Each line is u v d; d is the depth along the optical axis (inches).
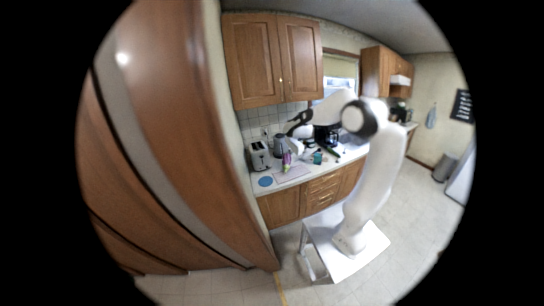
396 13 19.86
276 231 48.16
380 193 10.33
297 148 29.51
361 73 52.09
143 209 12.91
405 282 14.38
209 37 9.02
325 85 52.20
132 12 2.15
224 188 8.76
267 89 31.59
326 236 19.67
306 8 29.39
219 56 15.80
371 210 10.77
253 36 24.30
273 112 47.46
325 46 41.60
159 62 4.16
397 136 8.20
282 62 29.47
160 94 4.87
